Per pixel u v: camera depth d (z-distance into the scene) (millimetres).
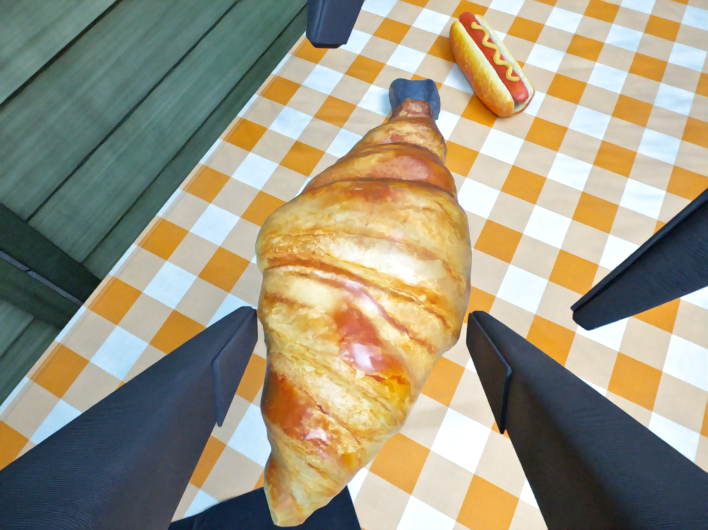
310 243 123
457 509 386
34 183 537
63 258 605
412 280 118
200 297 475
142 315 469
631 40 614
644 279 74
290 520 115
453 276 123
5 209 505
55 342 459
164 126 690
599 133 550
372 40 629
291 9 843
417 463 402
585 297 84
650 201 508
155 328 463
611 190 515
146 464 72
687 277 69
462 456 404
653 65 594
